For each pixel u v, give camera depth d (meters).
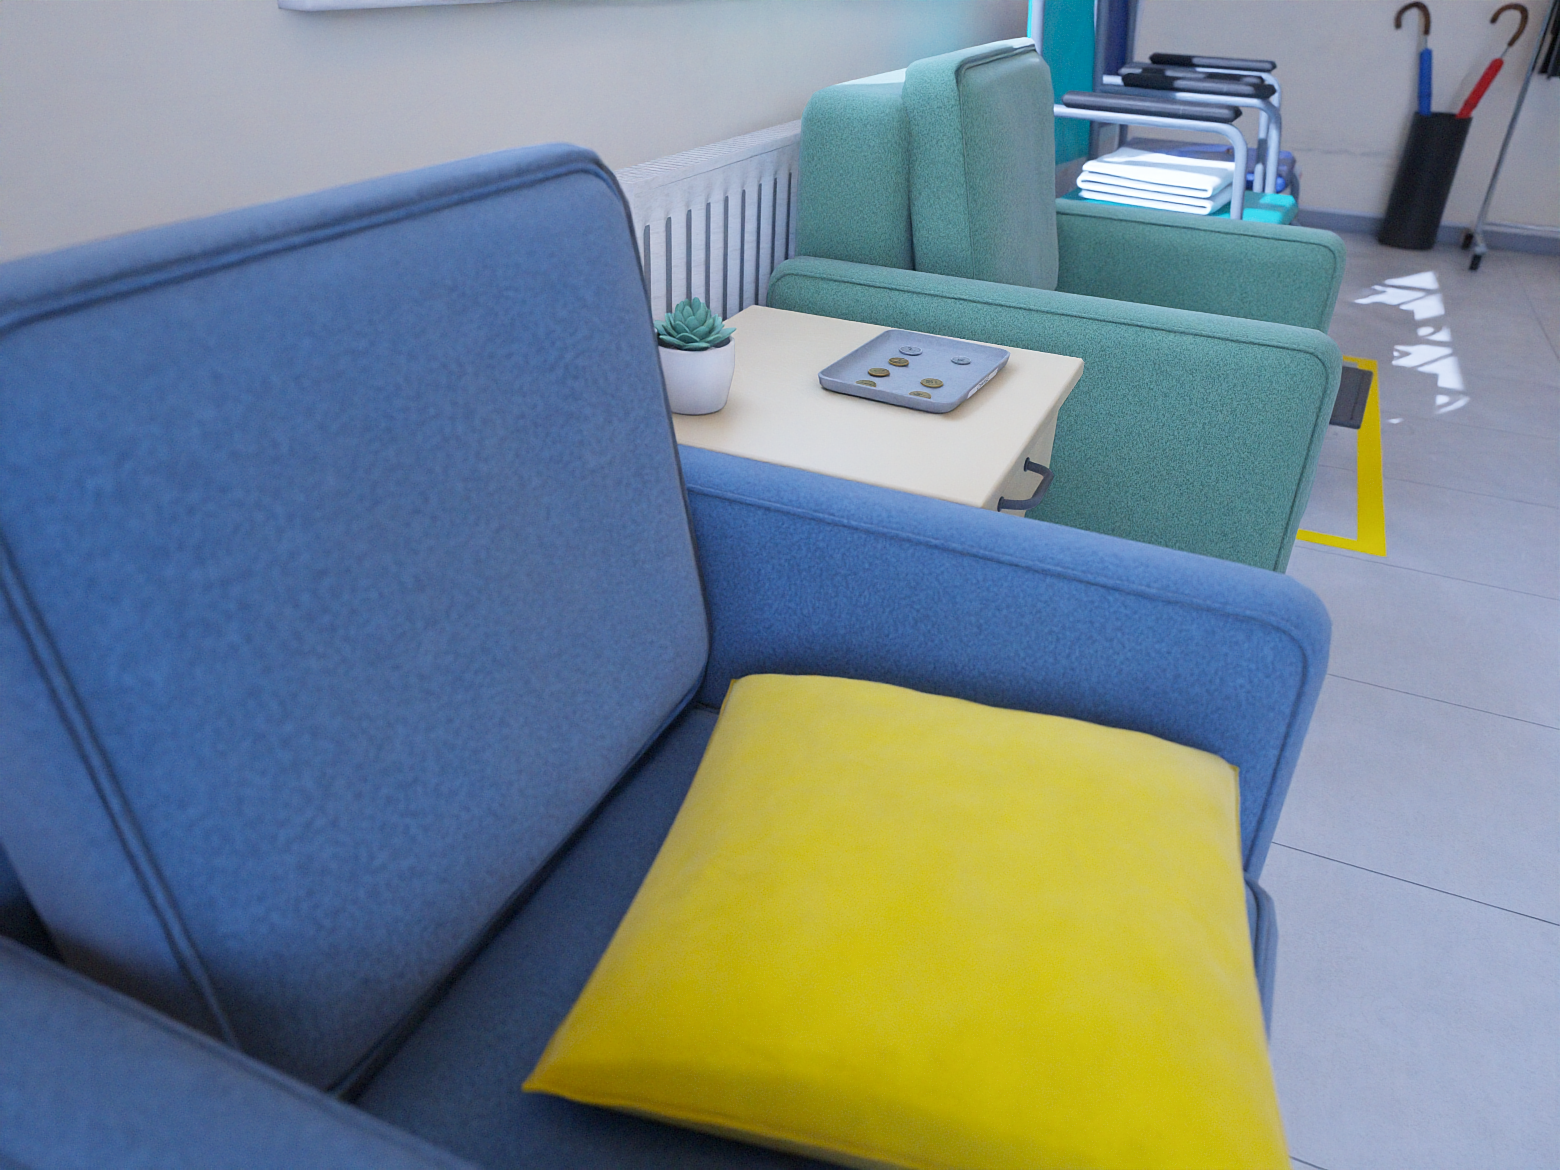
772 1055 0.526
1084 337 1.352
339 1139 0.394
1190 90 2.433
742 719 0.750
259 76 0.891
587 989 0.575
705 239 1.462
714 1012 0.539
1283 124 4.631
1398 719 1.676
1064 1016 0.529
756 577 0.885
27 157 0.744
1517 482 2.468
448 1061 0.609
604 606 0.724
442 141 1.095
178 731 0.461
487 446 0.604
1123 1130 0.499
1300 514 1.363
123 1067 0.412
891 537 0.835
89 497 0.421
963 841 0.611
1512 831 1.468
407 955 0.576
